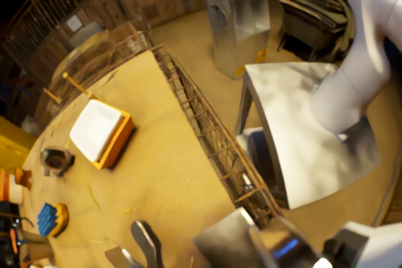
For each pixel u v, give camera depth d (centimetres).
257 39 94.4
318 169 23.3
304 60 124.3
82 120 19.9
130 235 14.8
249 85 39.8
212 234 6.3
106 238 14.6
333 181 21.2
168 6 194.8
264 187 16.4
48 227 11.6
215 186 16.3
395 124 59.4
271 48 138.9
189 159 18.3
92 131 20.6
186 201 16.1
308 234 61.0
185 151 18.9
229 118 107.9
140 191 17.4
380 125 71.7
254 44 97.6
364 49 8.8
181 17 221.8
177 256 13.0
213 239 6.2
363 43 8.4
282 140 27.6
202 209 15.4
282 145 27.2
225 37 90.9
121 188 18.0
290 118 29.4
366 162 19.7
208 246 6.1
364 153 20.8
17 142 53.1
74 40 100.8
